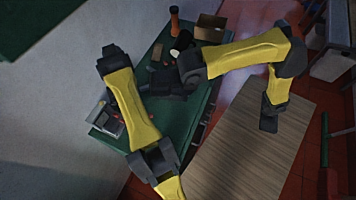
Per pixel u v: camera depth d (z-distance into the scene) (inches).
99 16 23.93
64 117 24.07
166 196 14.99
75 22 20.94
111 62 15.10
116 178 46.64
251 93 31.62
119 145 28.25
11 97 17.26
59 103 22.59
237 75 77.62
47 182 25.07
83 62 23.98
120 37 29.39
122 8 27.55
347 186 53.07
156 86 16.61
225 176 24.75
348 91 67.76
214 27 41.75
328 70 68.47
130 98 13.93
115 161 42.80
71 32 20.88
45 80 19.87
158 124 29.75
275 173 24.55
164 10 40.59
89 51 24.31
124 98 13.90
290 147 26.27
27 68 17.73
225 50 14.81
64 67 21.55
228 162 25.70
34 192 23.55
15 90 17.38
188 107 31.10
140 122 13.19
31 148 21.03
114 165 43.01
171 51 36.28
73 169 29.37
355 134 57.33
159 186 14.60
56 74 20.88
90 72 25.76
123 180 51.72
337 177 54.49
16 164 19.96
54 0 8.80
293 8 100.14
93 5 22.47
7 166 19.10
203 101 31.70
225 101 71.11
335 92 70.13
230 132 28.06
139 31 33.99
